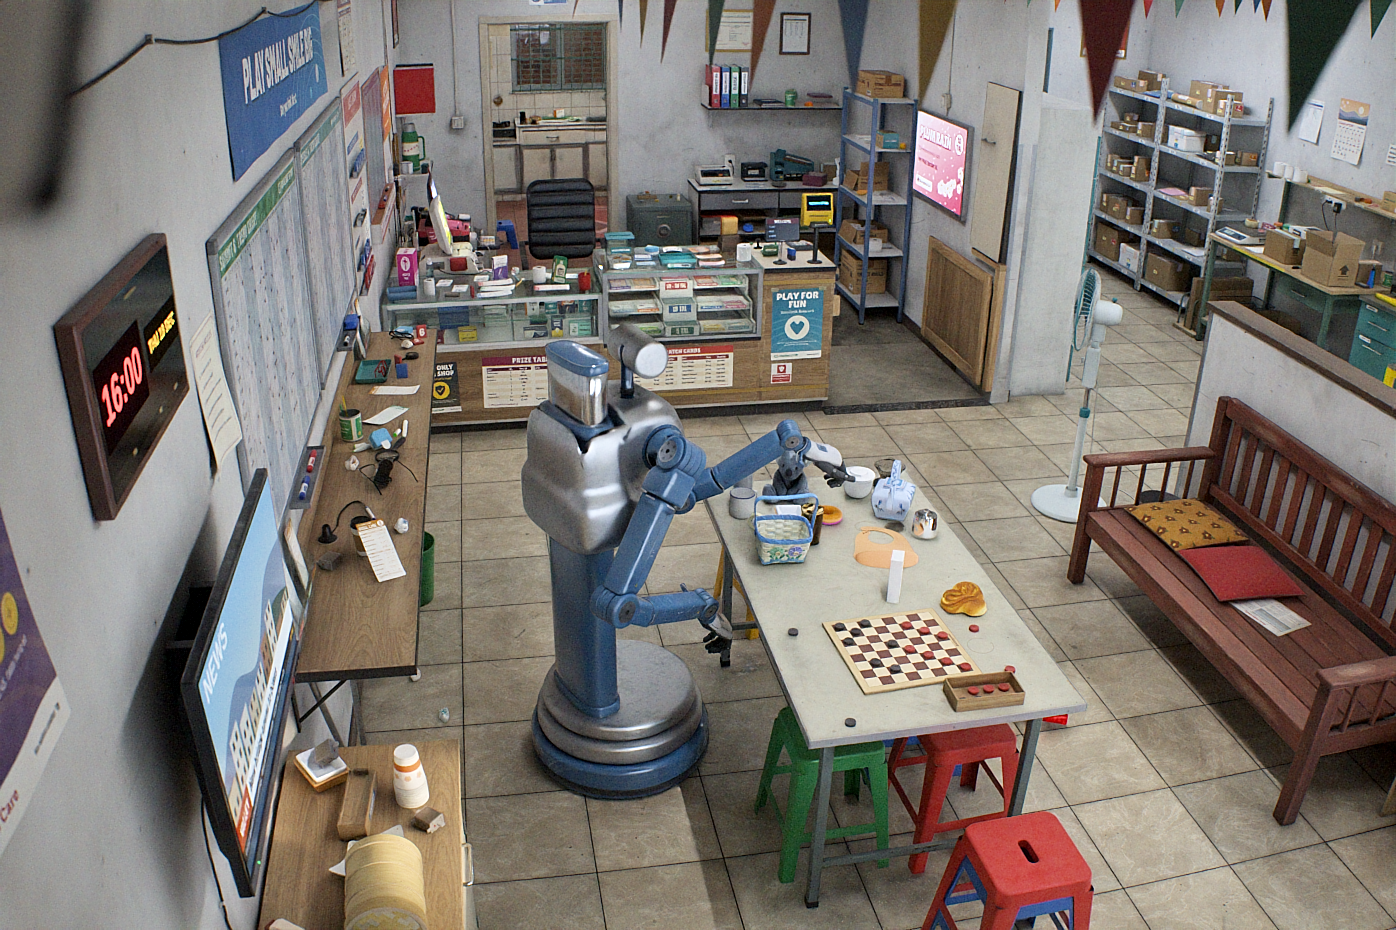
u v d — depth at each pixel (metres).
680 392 6.520
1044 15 5.932
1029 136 6.222
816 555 3.728
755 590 3.528
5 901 1.115
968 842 2.866
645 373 3.323
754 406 6.678
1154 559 4.441
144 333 1.724
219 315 2.346
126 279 1.642
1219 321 4.842
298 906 2.254
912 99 7.751
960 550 3.763
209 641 1.660
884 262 8.404
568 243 7.711
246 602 1.929
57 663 1.352
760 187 8.874
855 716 2.956
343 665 2.721
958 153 6.982
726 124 9.035
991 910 2.717
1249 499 4.711
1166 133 8.811
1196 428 5.086
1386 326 6.190
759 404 6.678
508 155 11.773
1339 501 4.041
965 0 6.720
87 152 1.558
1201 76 8.653
